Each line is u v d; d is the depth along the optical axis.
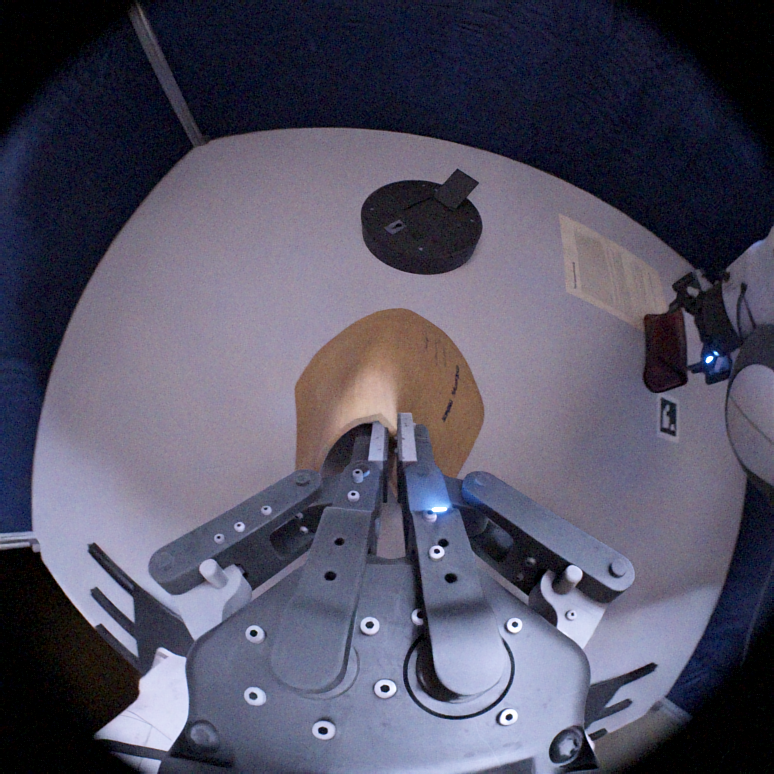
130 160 0.332
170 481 0.283
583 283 0.351
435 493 0.073
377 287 0.345
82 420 0.301
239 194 0.408
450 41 0.213
